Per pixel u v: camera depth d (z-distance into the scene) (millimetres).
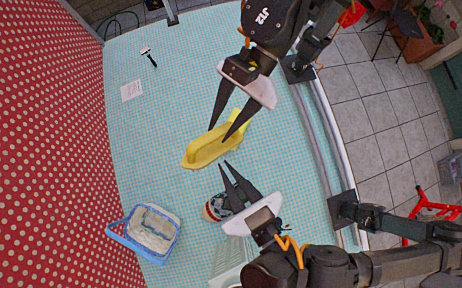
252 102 298
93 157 564
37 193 319
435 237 218
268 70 261
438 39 1167
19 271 217
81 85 564
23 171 295
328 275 193
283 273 195
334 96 1556
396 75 1584
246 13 175
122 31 1691
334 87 1568
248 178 657
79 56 567
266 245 275
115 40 746
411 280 1308
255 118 684
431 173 1444
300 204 642
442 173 1417
